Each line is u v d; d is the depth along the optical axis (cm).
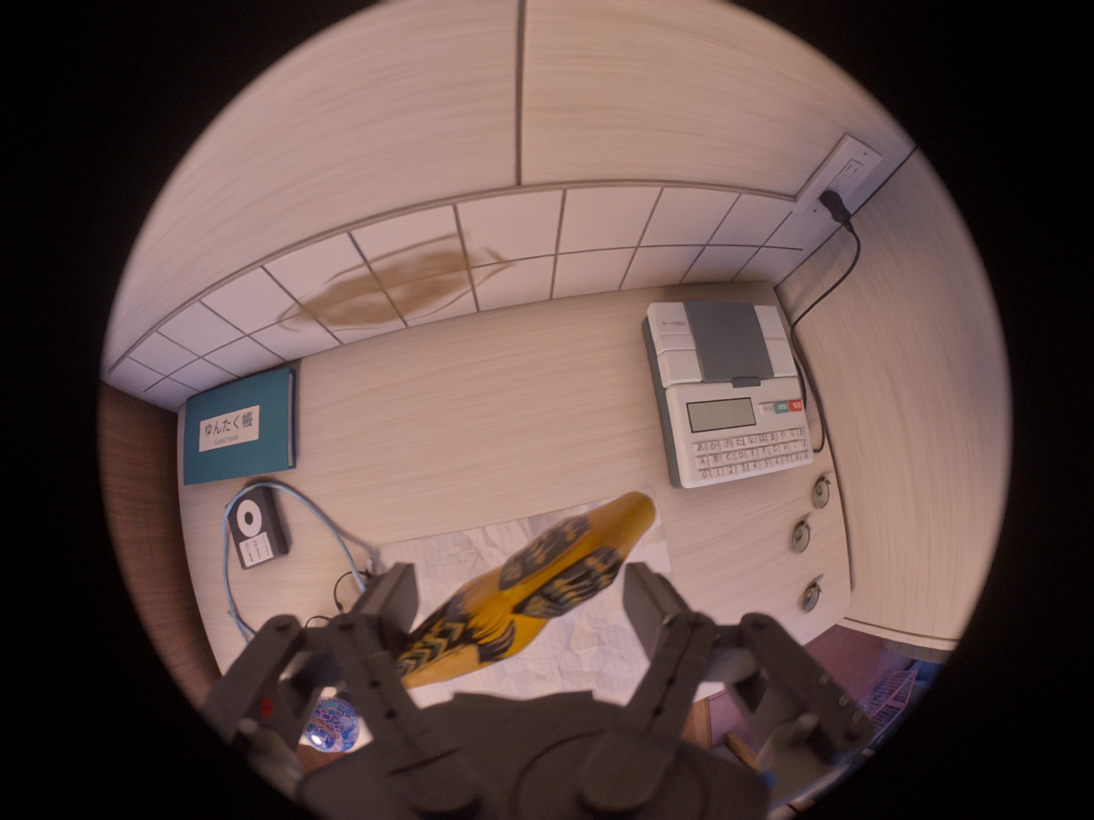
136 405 24.2
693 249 32.8
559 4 8.4
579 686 30.2
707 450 31.2
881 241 24.8
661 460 35.8
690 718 102.7
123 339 15.1
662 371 33.7
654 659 6.4
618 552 11.7
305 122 11.3
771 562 34.3
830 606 33.5
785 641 6.8
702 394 32.3
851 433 37.3
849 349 35.1
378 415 34.4
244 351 28.7
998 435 13.4
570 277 34.6
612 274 35.5
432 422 34.8
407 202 20.9
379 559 31.4
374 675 5.3
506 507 33.6
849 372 36.0
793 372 33.9
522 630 9.8
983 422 15.8
